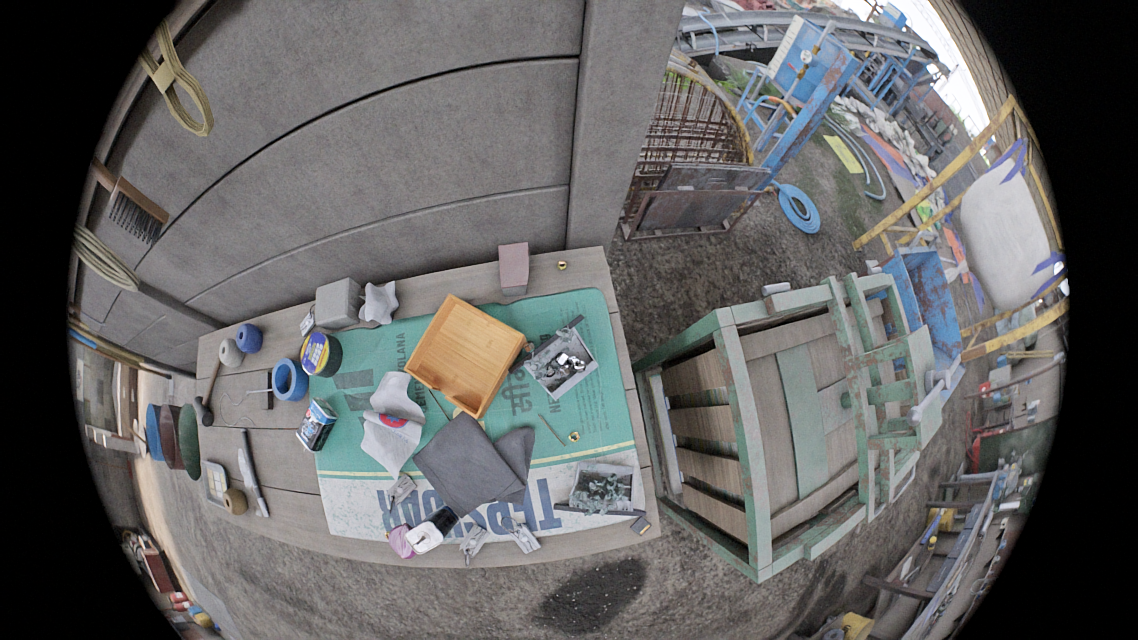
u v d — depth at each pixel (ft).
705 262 5.320
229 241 1.374
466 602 3.401
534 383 1.997
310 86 0.797
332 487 1.659
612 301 2.193
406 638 2.956
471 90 1.189
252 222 1.362
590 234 2.524
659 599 3.537
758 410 2.008
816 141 7.143
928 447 4.175
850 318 2.209
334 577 3.194
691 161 4.309
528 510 1.746
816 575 3.452
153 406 1.793
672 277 5.189
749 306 1.953
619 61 1.058
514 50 1.018
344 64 0.790
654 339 4.849
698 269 5.268
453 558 1.602
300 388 1.785
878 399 1.563
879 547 3.426
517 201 2.112
